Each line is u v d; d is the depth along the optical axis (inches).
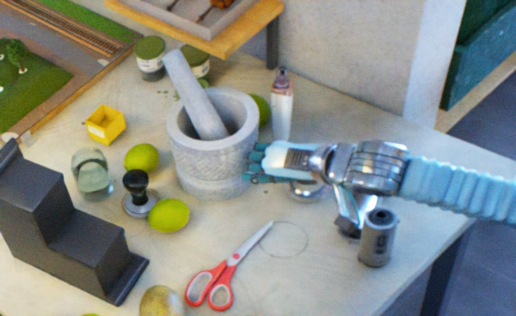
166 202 51.19
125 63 64.68
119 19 68.54
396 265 46.95
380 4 49.27
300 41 56.63
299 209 51.11
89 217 49.33
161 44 60.42
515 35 57.82
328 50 55.15
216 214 52.53
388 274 46.71
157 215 51.11
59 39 67.50
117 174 57.12
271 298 47.56
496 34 55.36
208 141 49.08
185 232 52.25
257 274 48.84
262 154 47.18
